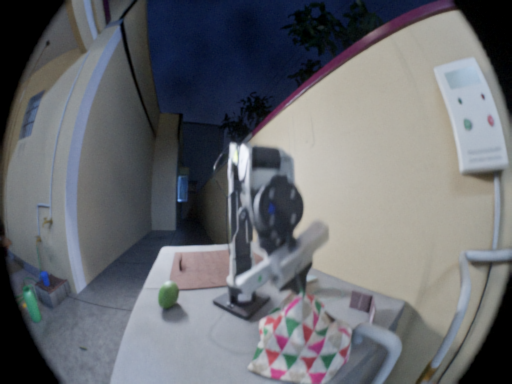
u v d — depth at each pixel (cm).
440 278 22.7
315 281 61.6
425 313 23.9
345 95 59.4
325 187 73.9
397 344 15.6
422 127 30.6
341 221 64.5
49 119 52.1
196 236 440.1
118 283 124.6
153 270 64.4
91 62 75.1
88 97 88.4
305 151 87.2
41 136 46.6
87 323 48.7
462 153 15.6
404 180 38.9
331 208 70.2
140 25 138.1
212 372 20.3
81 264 90.7
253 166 27.8
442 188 25.8
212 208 389.1
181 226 612.6
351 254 58.3
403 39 26.4
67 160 74.6
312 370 19.4
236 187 48.6
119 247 207.8
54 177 65.0
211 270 73.1
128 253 225.8
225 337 31.5
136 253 235.2
